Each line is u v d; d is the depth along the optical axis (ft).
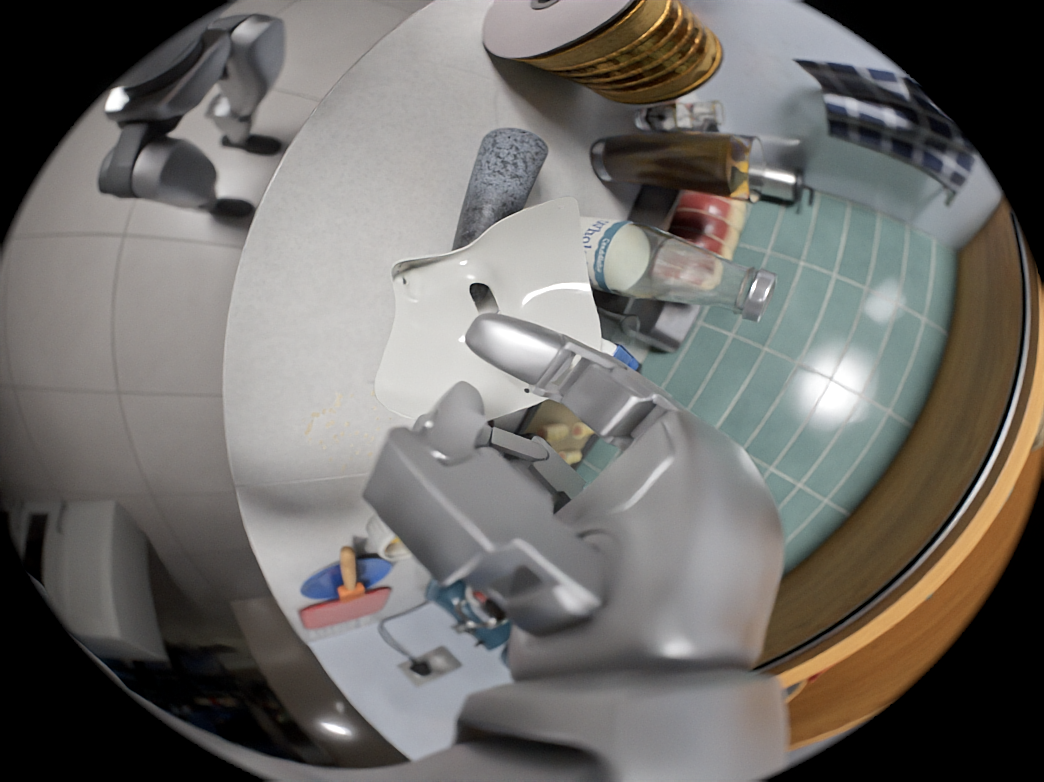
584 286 0.689
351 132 0.369
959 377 0.418
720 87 0.632
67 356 0.901
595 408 0.329
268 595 4.487
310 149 0.348
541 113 0.553
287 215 0.408
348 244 0.525
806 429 1.189
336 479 0.831
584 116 0.621
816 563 0.898
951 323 0.513
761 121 0.734
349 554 0.887
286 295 0.498
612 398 0.317
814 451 1.142
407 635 1.788
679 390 1.700
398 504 0.194
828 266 1.067
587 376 0.341
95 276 0.942
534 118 0.555
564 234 0.617
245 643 4.492
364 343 0.680
